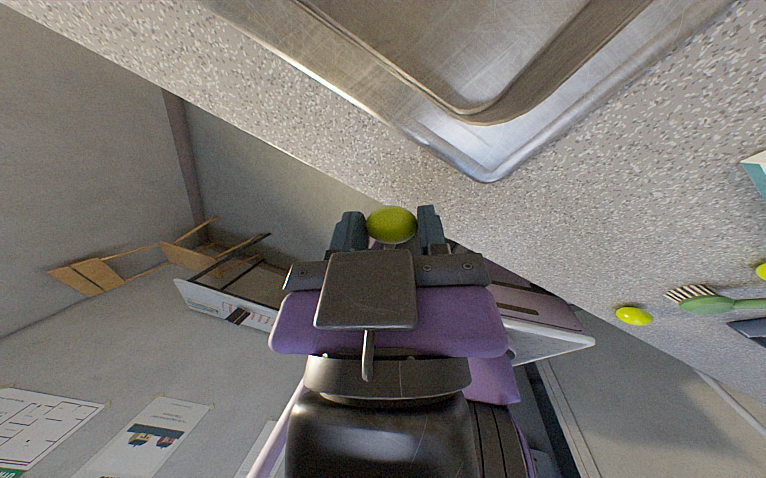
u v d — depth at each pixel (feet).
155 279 4.821
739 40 0.378
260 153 3.566
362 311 0.187
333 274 0.219
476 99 0.879
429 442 0.164
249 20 0.466
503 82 0.823
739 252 0.703
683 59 0.407
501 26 0.714
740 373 1.373
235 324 3.626
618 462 3.234
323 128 0.630
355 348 0.225
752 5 0.350
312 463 0.183
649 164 0.552
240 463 3.534
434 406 0.192
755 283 0.790
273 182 4.007
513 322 1.191
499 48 0.754
